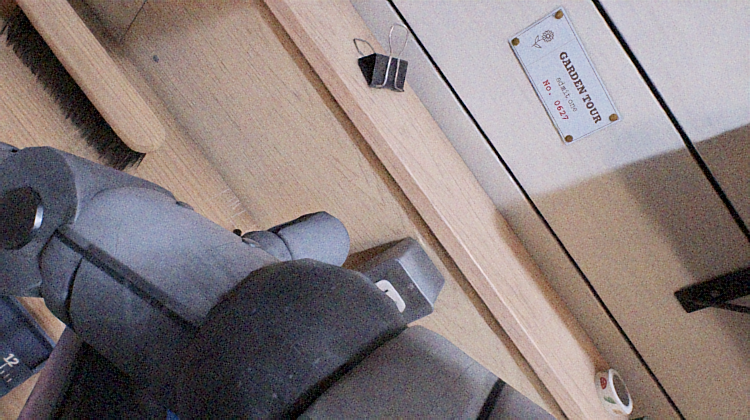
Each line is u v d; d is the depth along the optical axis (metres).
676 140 0.417
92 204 0.052
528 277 0.484
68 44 0.387
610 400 0.466
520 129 0.467
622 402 0.485
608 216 0.466
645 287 0.479
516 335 0.434
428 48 0.472
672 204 0.439
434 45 0.469
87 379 0.055
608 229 0.471
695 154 0.428
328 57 0.403
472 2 0.440
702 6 0.373
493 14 0.436
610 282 0.492
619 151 0.439
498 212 0.504
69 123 0.425
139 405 0.055
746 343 0.461
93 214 0.051
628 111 0.423
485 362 0.471
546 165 0.471
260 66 0.441
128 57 0.503
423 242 0.445
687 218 0.438
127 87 0.409
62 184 0.052
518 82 0.451
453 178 0.466
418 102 0.488
